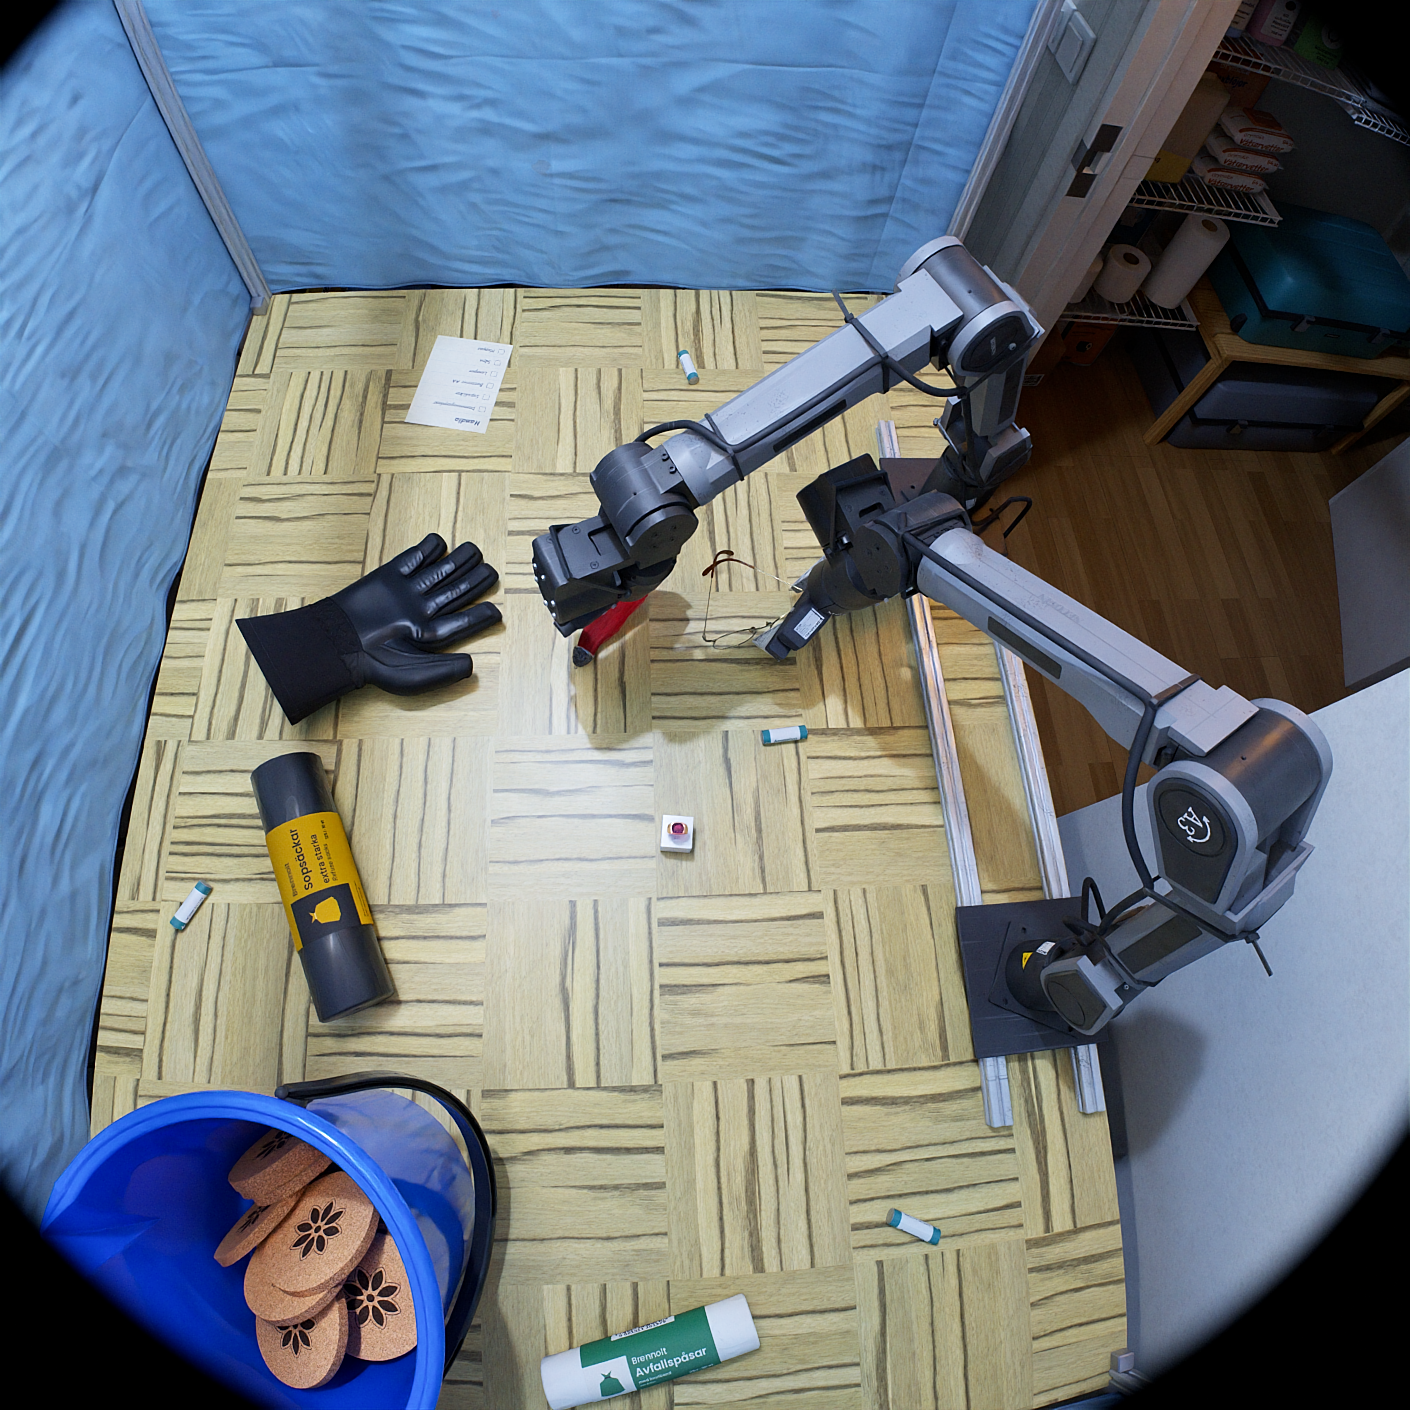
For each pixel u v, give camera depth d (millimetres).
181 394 845
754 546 909
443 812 762
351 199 909
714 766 798
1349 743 609
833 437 982
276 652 724
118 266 707
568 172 897
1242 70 1444
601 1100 667
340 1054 666
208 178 834
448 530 892
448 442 942
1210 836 373
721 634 860
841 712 831
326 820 698
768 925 738
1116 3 939
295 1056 662
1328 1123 547
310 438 934
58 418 635
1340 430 2075
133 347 748
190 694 793
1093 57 1015
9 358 566
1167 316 2101
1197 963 767
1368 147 1698
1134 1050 848
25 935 575
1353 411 2005
